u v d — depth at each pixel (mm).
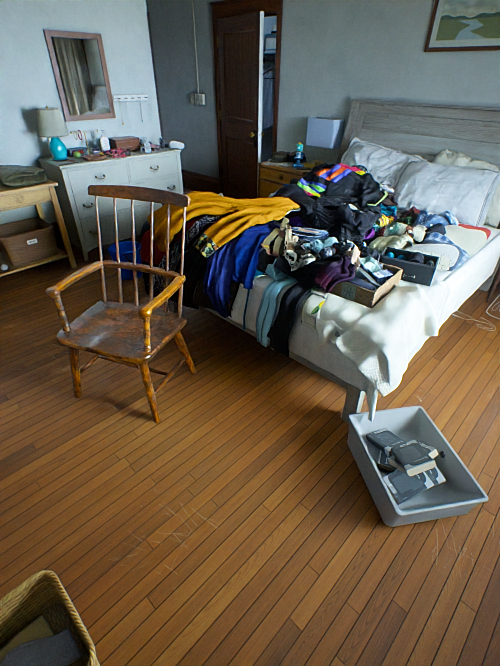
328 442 1859
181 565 1389
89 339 1844
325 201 2515
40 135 3106
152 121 3998
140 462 1753
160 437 1874
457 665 1162
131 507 1572
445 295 1978
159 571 1372
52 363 2338
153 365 2331
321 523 1524
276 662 1164
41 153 3381
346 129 3593
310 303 1763
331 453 1805
